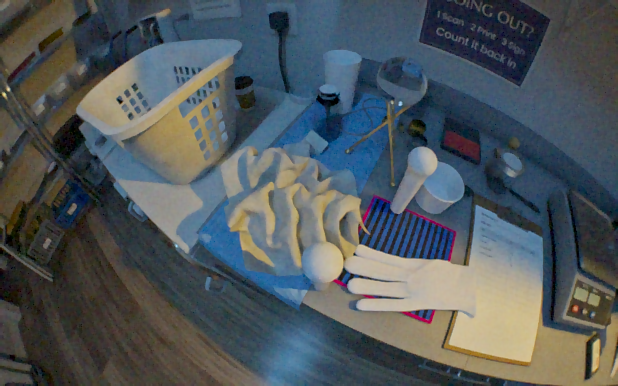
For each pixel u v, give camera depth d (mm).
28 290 843
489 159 462
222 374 865
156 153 365
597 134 264
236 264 344
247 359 926
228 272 607
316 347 971
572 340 182
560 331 207
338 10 495
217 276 714
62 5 535
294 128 517
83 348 758
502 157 352
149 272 1169
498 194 404
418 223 372
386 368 884
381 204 396
